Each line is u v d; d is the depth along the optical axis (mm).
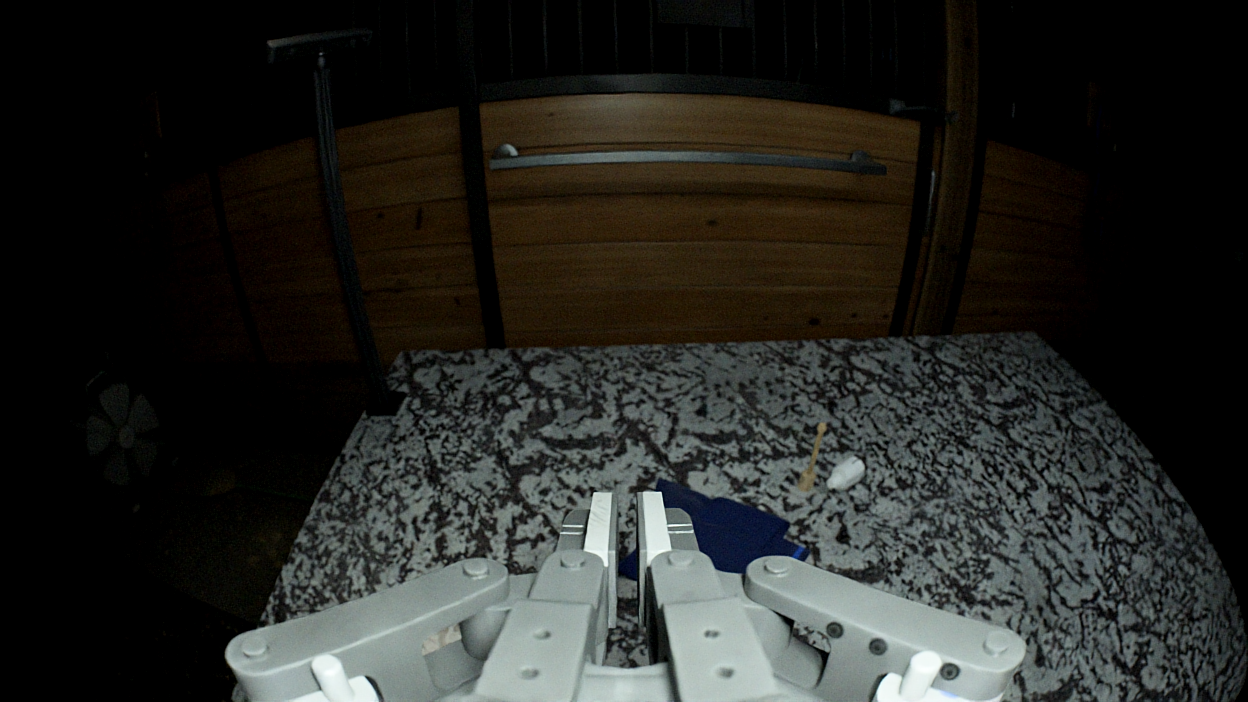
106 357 1451
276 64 2691
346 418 1648
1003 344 897
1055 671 261
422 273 1373
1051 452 575
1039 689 253
